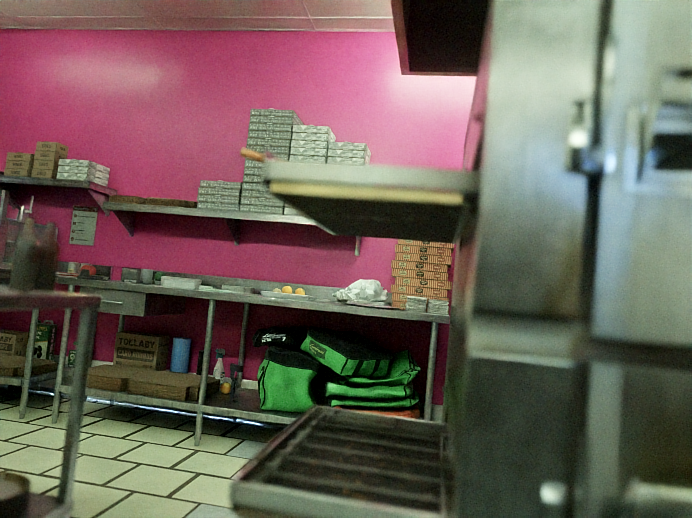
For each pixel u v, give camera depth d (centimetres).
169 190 399.6
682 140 110.5
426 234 169.1
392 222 149.0
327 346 313.1
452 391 140.3
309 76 387.5
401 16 201.3
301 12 365.5
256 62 395.5
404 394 300.6
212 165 395.2
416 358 358.9
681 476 91.9
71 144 417.1
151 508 223.1
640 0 99.2
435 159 367.0
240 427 359.6
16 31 433.9
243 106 394.6
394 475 136.8
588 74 99.8
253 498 111.1
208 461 286.8
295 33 392.0
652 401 93.6
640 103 97.8
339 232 187.6
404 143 371.6
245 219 353.1
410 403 297.8
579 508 89.4
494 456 97.4
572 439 98.5
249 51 397.2
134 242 401.3
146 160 404.8
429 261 325.9
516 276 99.2
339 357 305.4
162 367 379.3
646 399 93.8
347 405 300.7
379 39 380.6
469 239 127.2
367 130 376.9
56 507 145.7
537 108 100.9
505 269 99.6
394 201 115.6
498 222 100.5
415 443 179.4
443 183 109.3
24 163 387.5
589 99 99.4
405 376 309.7
